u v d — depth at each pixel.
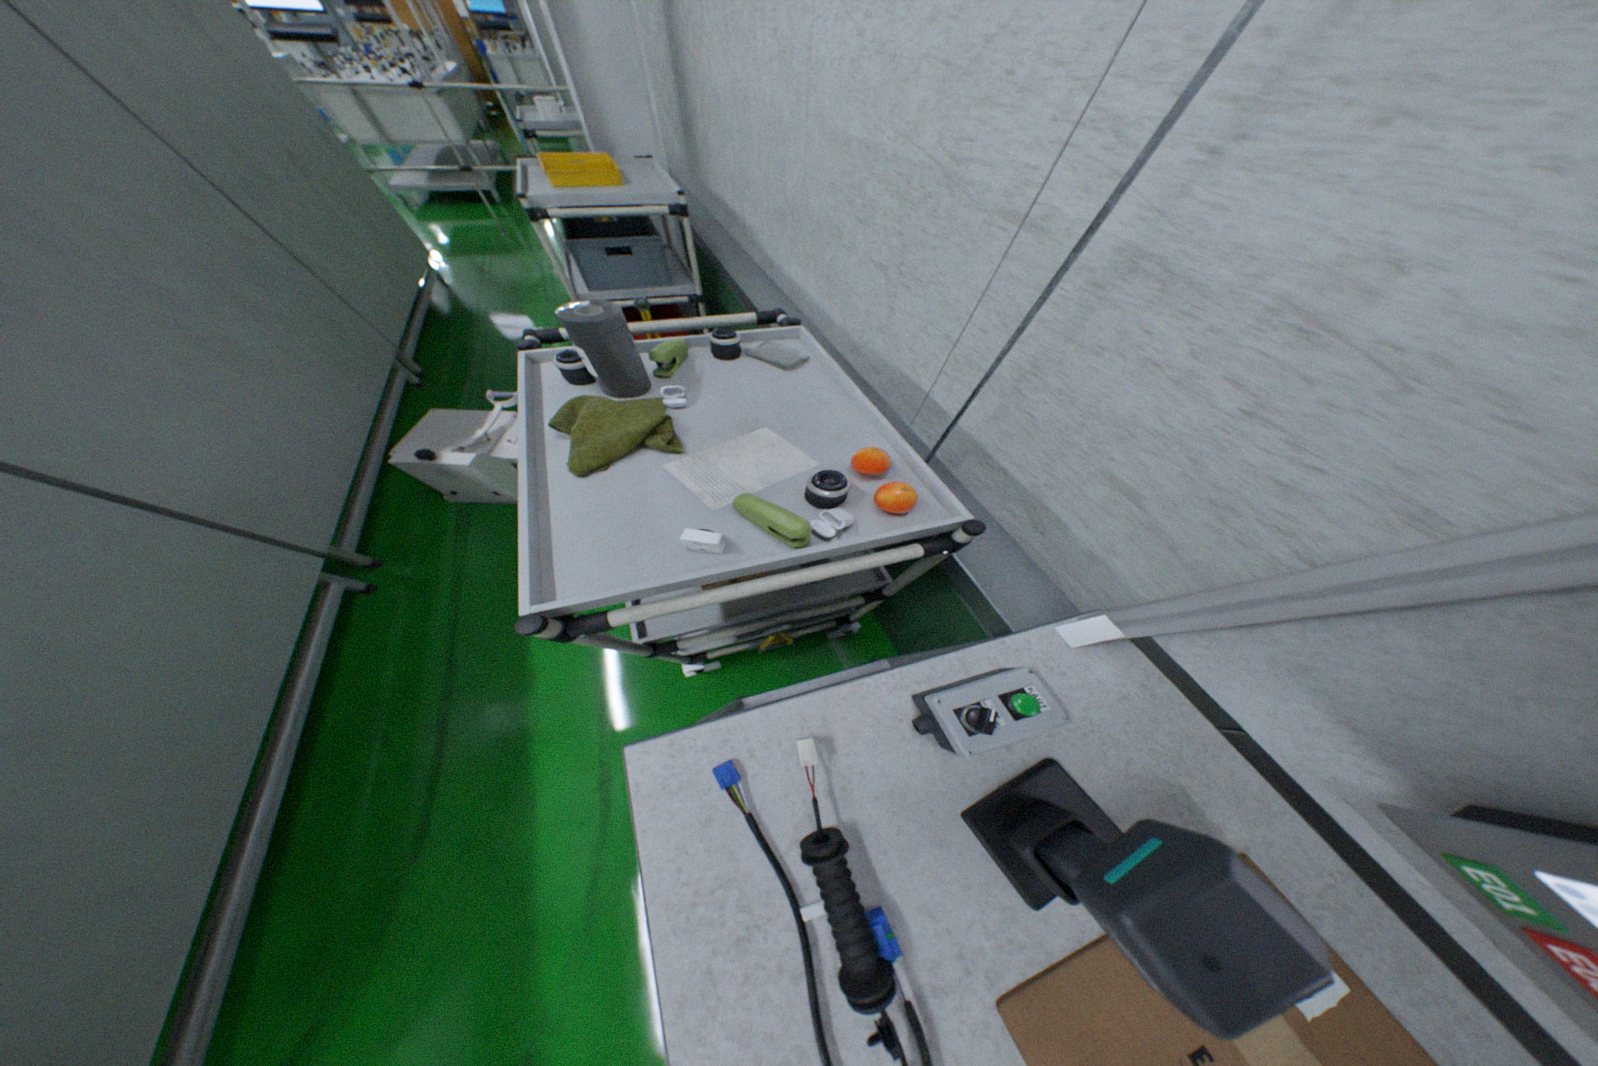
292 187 1.635
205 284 1.150
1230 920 0.178
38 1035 0.553
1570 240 0.228
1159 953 0.176
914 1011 0.240
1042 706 0.322
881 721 0.357
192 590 0.880
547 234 3.557
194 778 0.781
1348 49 0.270
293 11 2.726
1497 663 0.199
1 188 0.820
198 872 0.743
